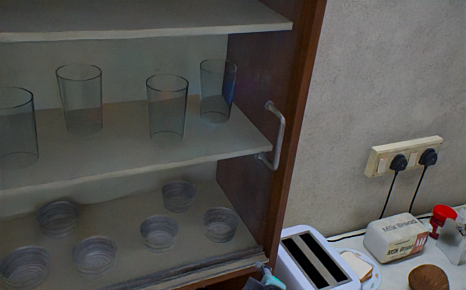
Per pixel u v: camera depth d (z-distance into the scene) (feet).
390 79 4.151
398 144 4.622
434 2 3.888
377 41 3.855
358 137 4.384
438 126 4.787
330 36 3.627
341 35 3.667
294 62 2.449
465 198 5.734
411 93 4.361
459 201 5.717
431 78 4.362
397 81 4.200
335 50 3.721
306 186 4.447
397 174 4.941
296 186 4.388
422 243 4.799
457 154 5.182
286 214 4.542
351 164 4.550
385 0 3.669
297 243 3.933
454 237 4.778
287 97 2.565
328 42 3.650
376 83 4.105
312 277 3.788
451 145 5.049
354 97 4.085
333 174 4.519
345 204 4.850
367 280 4.492
